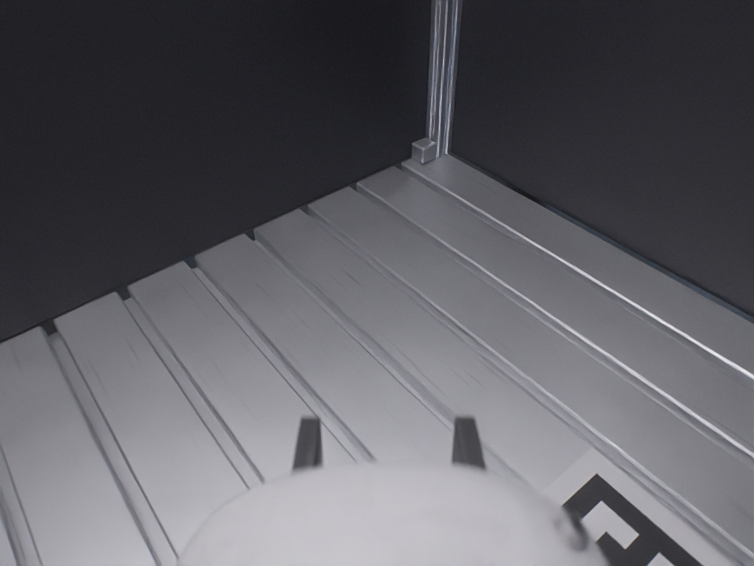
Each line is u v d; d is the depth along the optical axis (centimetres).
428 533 7.5
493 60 48.6
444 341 39.3
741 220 37.9
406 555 7.2
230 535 8.1
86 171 37.5
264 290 43.5
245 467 33.8
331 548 7.3
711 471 31.7
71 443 33.8
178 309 42.1
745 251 38.6
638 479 32.5
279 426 34.5
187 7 36.1
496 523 7.8
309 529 7.7
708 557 28.2
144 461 32.9
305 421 11.8
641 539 29.0
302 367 37.8
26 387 37.0
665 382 36.3
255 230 49.2
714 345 38.5
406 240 47.7
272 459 32.8
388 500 8.0
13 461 33.0
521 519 8.1
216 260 46.2
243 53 40.2
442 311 41.5
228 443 35.0
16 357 38.9
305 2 41.1
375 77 49.1
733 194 37.5
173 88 38.3
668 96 38.0
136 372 37.8
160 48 36.4
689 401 35.2
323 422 36.0
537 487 31.2
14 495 32.7
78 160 36.8
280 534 7.7
